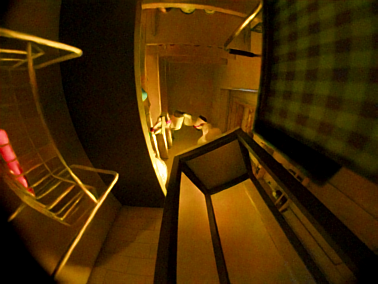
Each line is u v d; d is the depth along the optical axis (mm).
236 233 403
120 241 237
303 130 75
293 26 70
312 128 66
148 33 506
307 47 62
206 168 491
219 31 580
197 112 2193
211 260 264
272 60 109
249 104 1018
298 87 79
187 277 179
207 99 2145
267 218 442
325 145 54
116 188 390
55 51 153
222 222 481
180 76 1906
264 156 251
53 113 174
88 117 266
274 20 91
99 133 293
